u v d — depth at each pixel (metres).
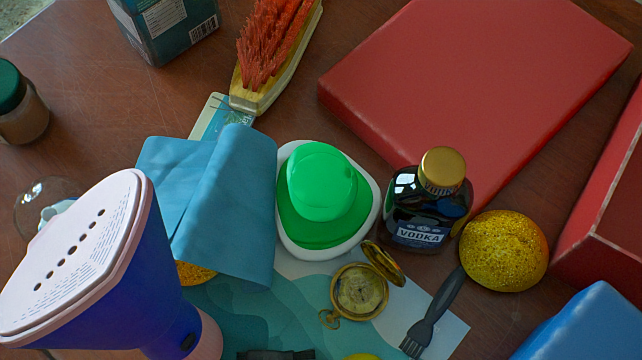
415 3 0.603
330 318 0.499
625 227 0.541
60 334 0.245
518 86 0.564
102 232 0.254
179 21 0.573
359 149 0.575
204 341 0.426
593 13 0.642
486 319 0.511
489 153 0.536
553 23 0.594
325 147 0.494
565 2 0.605
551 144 0.578
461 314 0.512
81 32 0.627
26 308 0.244
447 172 0.411
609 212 0.546
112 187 0.273
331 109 0.584
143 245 0.255
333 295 0.510
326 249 0.504
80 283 0.238
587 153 0.575
